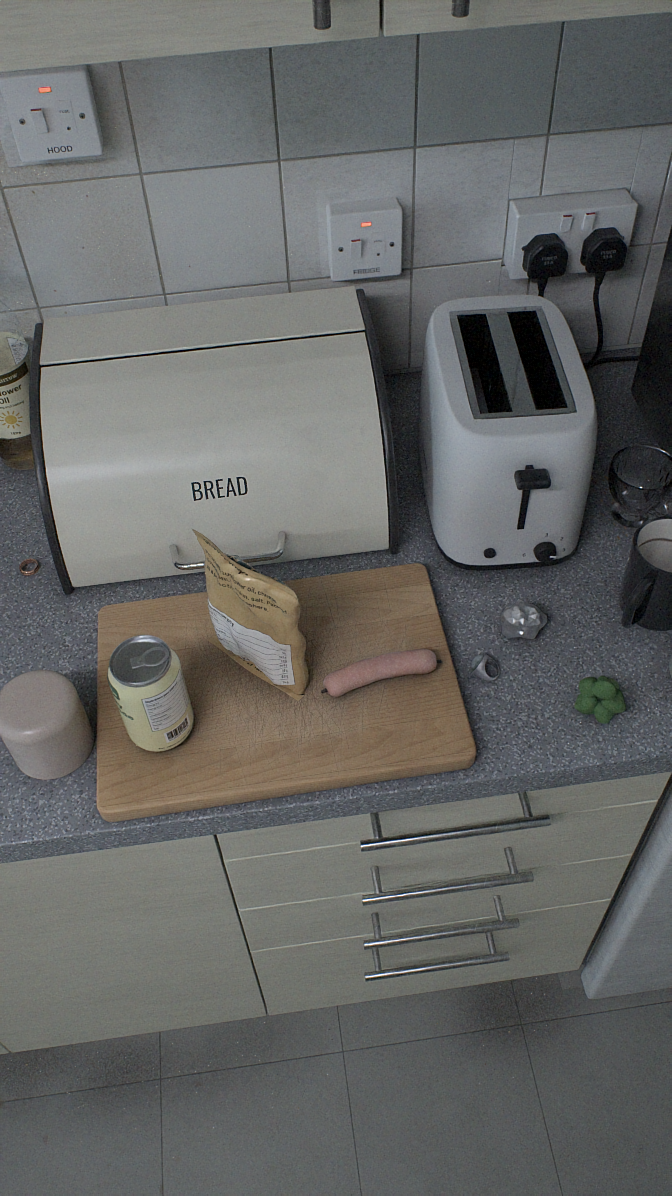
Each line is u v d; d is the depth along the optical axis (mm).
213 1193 1501
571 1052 1613
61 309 1184
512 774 930
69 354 1071
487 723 967
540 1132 1539
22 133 991
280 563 1111
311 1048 1631
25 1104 1590
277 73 1008
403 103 1048
